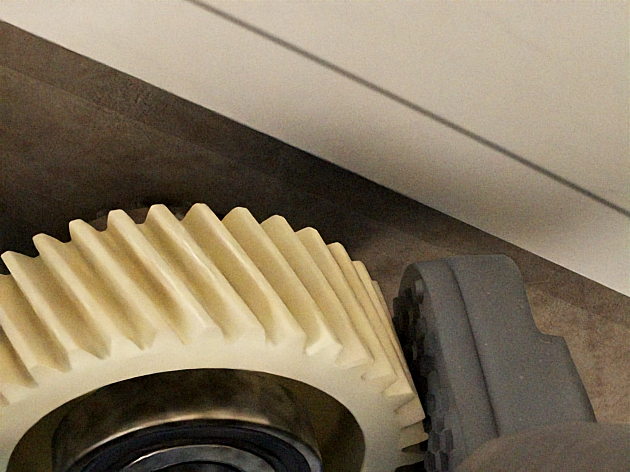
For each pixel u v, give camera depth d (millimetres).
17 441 135
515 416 128
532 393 131
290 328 129
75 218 167
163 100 155
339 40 147
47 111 153
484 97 158
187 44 144
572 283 193
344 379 135
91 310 128
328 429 156
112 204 166
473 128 161
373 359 134
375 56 150
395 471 150
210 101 151
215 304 131
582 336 204
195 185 166
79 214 167
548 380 132
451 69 153
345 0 143
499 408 129
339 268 143
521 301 140
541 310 197
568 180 171
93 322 128
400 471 151
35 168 160
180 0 140
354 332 135
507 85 157
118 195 165
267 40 146
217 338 127
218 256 136
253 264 134
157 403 133
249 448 138
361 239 179
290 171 167
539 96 159
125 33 142
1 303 136
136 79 152
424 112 158
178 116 157
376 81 153
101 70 150
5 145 156
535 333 137
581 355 208
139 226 140
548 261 189
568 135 165
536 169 168
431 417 145
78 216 167
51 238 139
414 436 146
